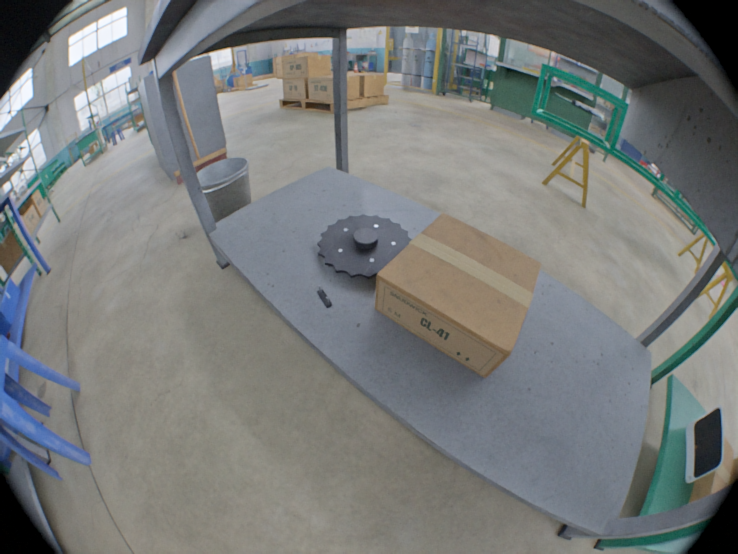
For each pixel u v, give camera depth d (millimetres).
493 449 395
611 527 185
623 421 376
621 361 489
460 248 578
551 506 291
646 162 4010
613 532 166
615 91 1836
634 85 225
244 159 1044
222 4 115
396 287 503
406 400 469
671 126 108
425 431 428
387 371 509
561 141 2879
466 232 619
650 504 176
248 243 756
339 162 1125
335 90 865
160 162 1663
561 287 669
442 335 499
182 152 561
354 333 565
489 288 501
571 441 379
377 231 760
